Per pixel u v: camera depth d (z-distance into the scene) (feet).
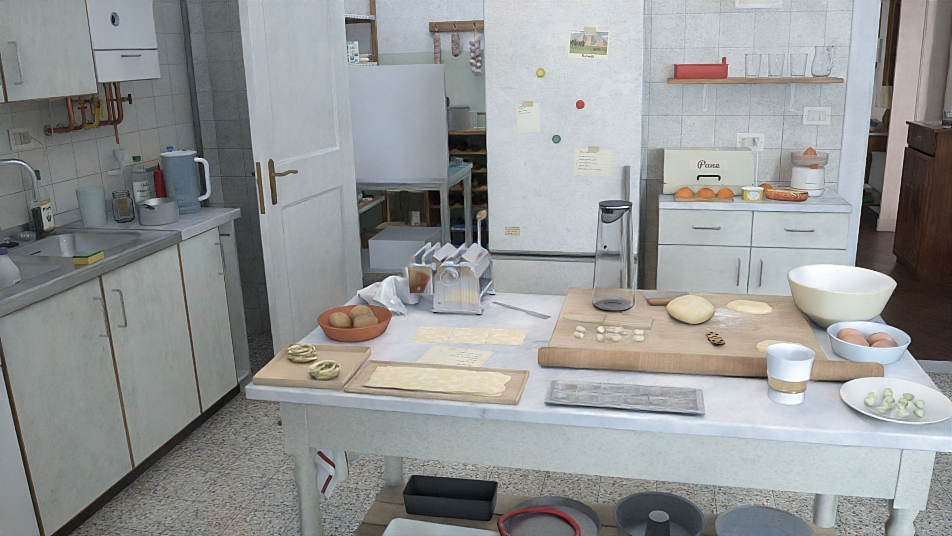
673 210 10.501
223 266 10.478
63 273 7.730
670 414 4.661
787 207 10.097
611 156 9.583
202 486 9.132
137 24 9.974
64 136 10.180
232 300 11.302
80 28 8.884
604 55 9.264
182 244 9.691
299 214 11.377
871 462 4.553
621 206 6.121
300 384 5.185
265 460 9.709
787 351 4.882
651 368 5.230
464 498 7.311
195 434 10.427
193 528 8.297
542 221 10.021
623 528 6.398
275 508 8.654
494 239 10.239
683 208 10.415
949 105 19.407
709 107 11.354
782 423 4.496
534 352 5.695
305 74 11.276
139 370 8.931
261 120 10.260
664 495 6.873
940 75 19.263
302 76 11.201
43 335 7.438
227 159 13.398
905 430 4.349
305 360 5.563
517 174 9.923
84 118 9.933
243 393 11.692
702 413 4.595
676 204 10.421
